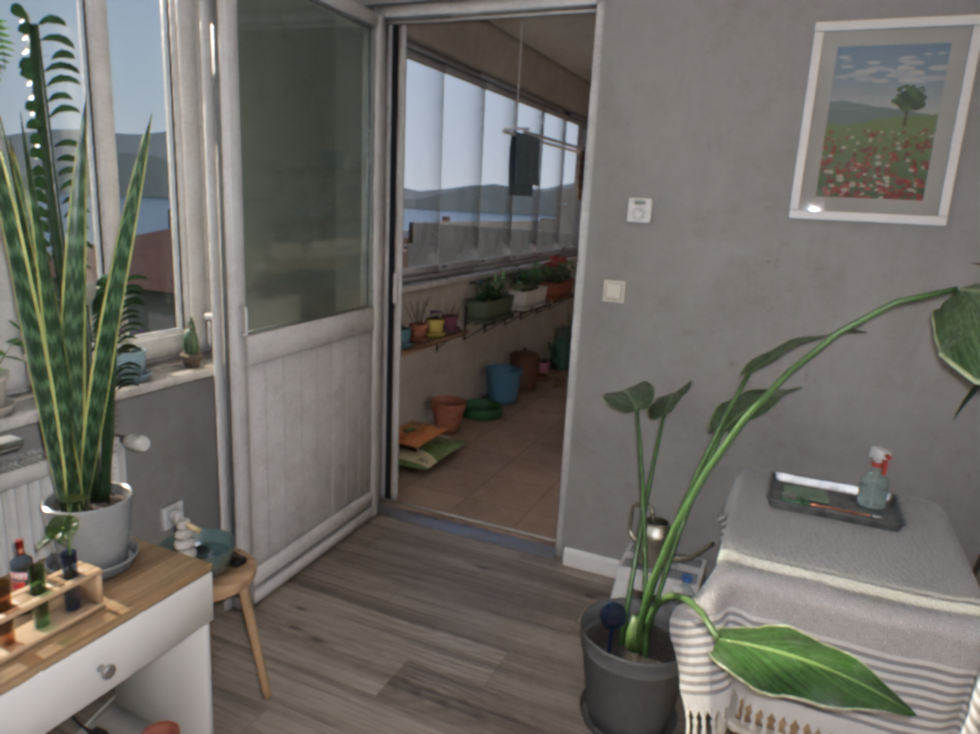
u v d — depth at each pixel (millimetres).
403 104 3026
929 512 2131
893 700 1159
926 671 1571
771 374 2471
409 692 2133
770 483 2231
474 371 5177
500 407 4982
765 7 2269
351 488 3052
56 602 1467
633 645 1992
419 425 3995
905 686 1594
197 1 2349
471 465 3978
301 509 2724
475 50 4504
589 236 2643
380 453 3420
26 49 1372
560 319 6905
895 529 1990
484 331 5232
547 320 6546
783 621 1678
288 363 2531
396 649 2332
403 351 3823
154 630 1521
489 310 4792
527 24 4653
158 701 1808
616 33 2469
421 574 2803
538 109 5848
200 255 2484
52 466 1498
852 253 2299
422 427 3963
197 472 2547
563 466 2897
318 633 2396
